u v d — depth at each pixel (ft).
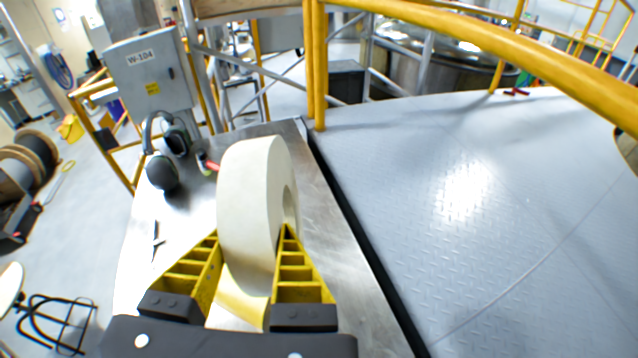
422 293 1.642
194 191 2.078
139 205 1.939
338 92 8.048
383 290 2.672
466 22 0.712
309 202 1.989
